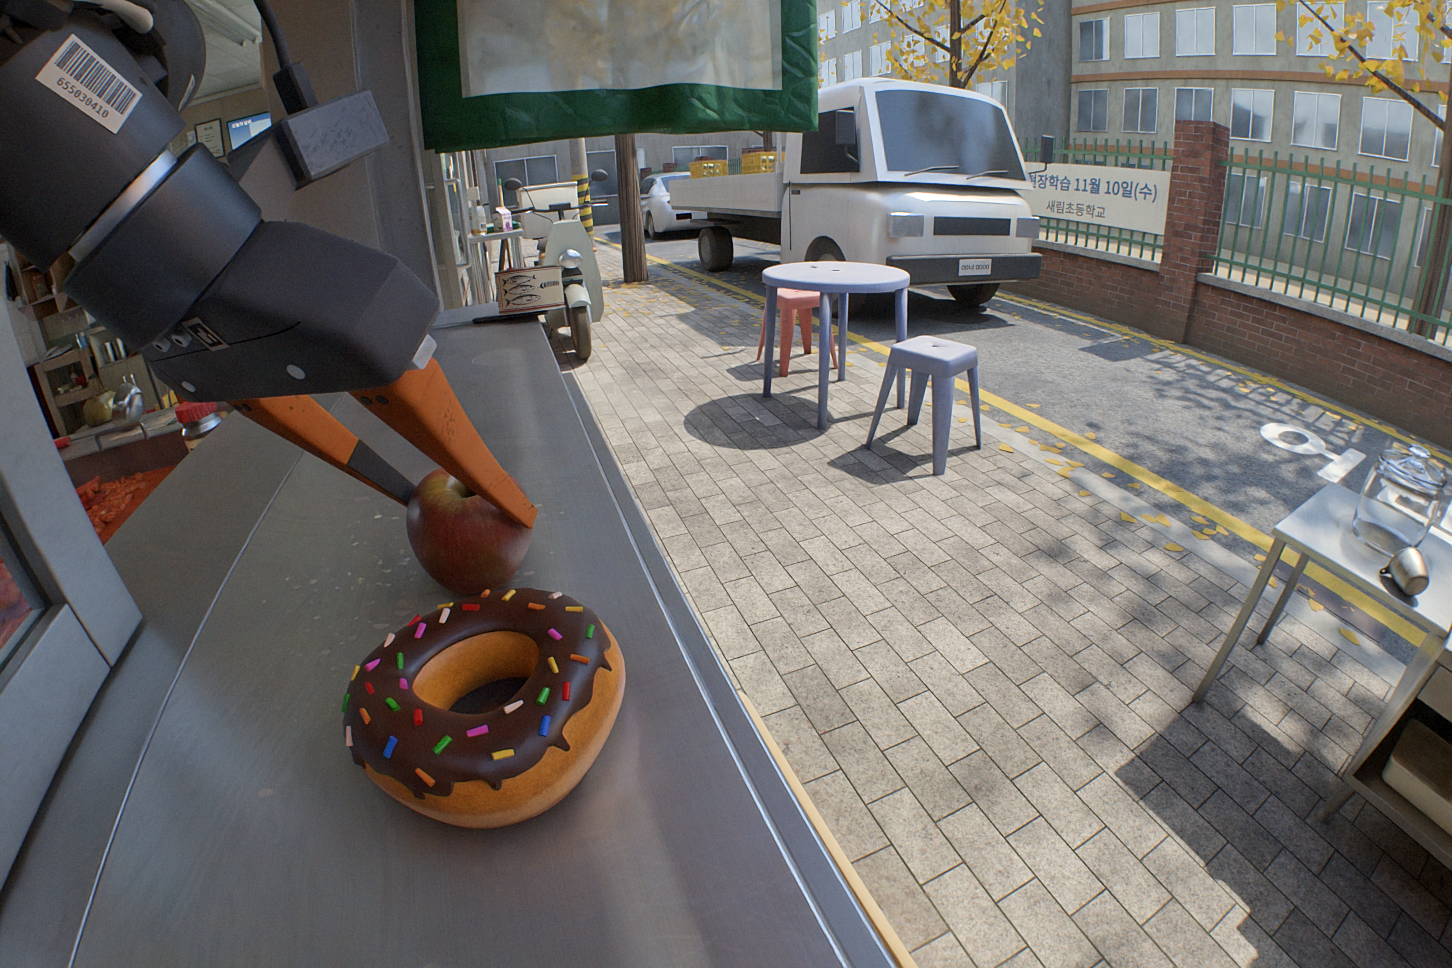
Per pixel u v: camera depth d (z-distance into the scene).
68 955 0.085
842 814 1.021
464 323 0.859
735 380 3.335
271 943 0.113
